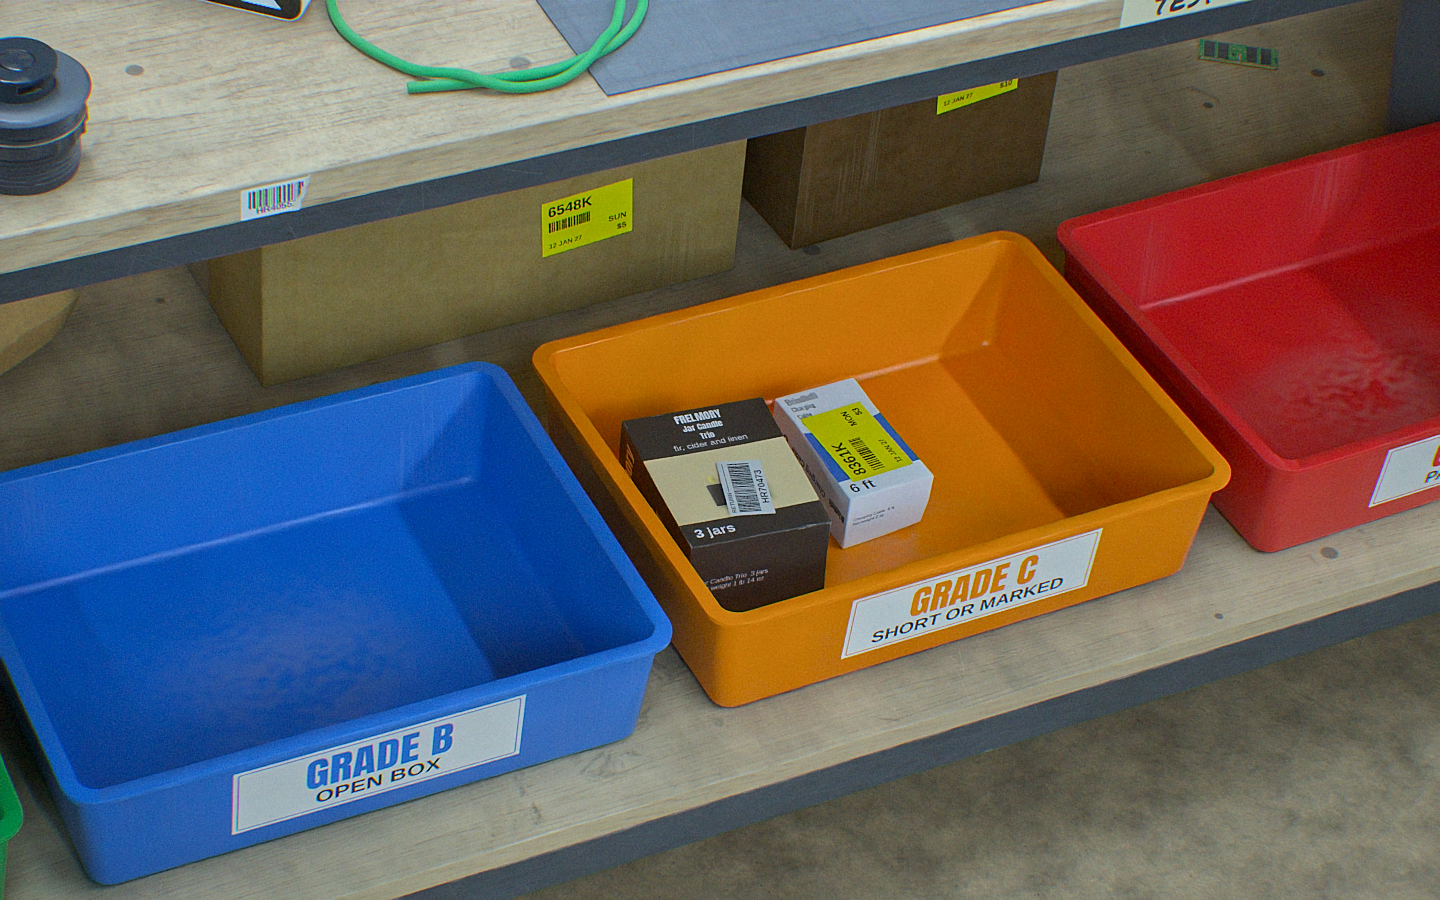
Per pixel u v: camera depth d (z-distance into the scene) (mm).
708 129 1906
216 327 2606
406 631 2367
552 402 2459
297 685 2319
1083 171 2853
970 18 1885
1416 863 2614
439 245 2548
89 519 2355
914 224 2778
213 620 2360
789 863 2562
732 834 2580
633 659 2232
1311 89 2973
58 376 2548
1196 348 2678
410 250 2538
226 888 2182
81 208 1691
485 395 2445
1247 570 2492
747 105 1838
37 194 1697
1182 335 2689
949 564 2321
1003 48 1898
